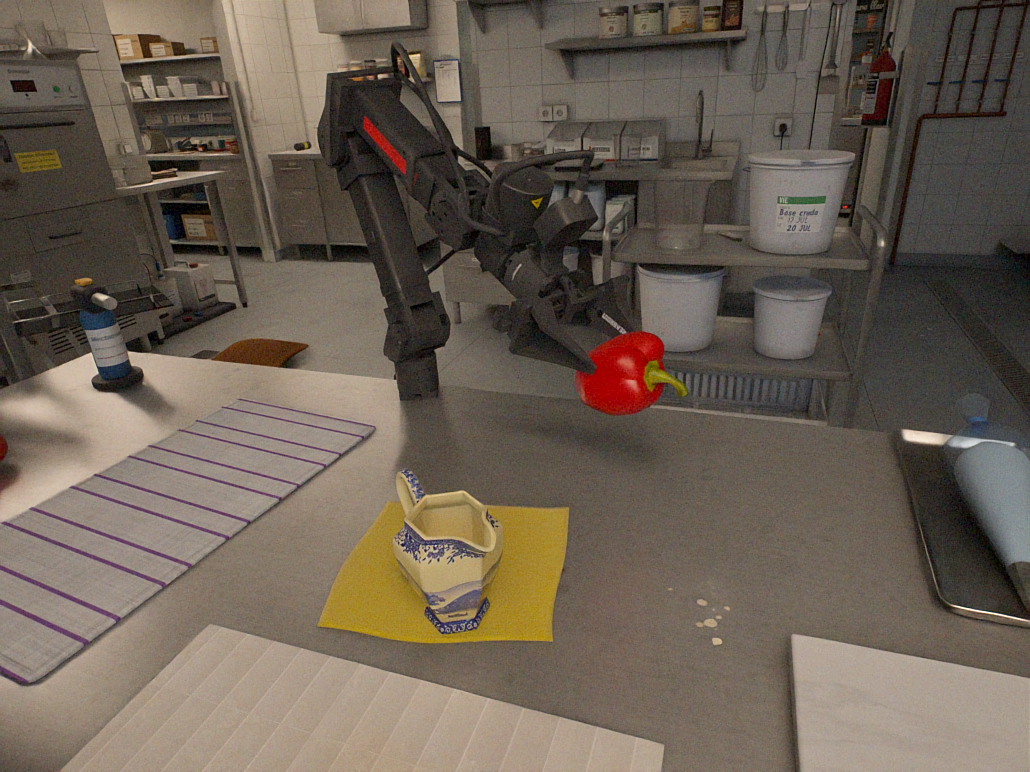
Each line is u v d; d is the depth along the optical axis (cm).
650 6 331.8
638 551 60.2
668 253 189.3
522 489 70.3
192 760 42.6
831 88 338.4
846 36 327.9
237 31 502.4
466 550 46.3
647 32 336.7
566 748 42.3
